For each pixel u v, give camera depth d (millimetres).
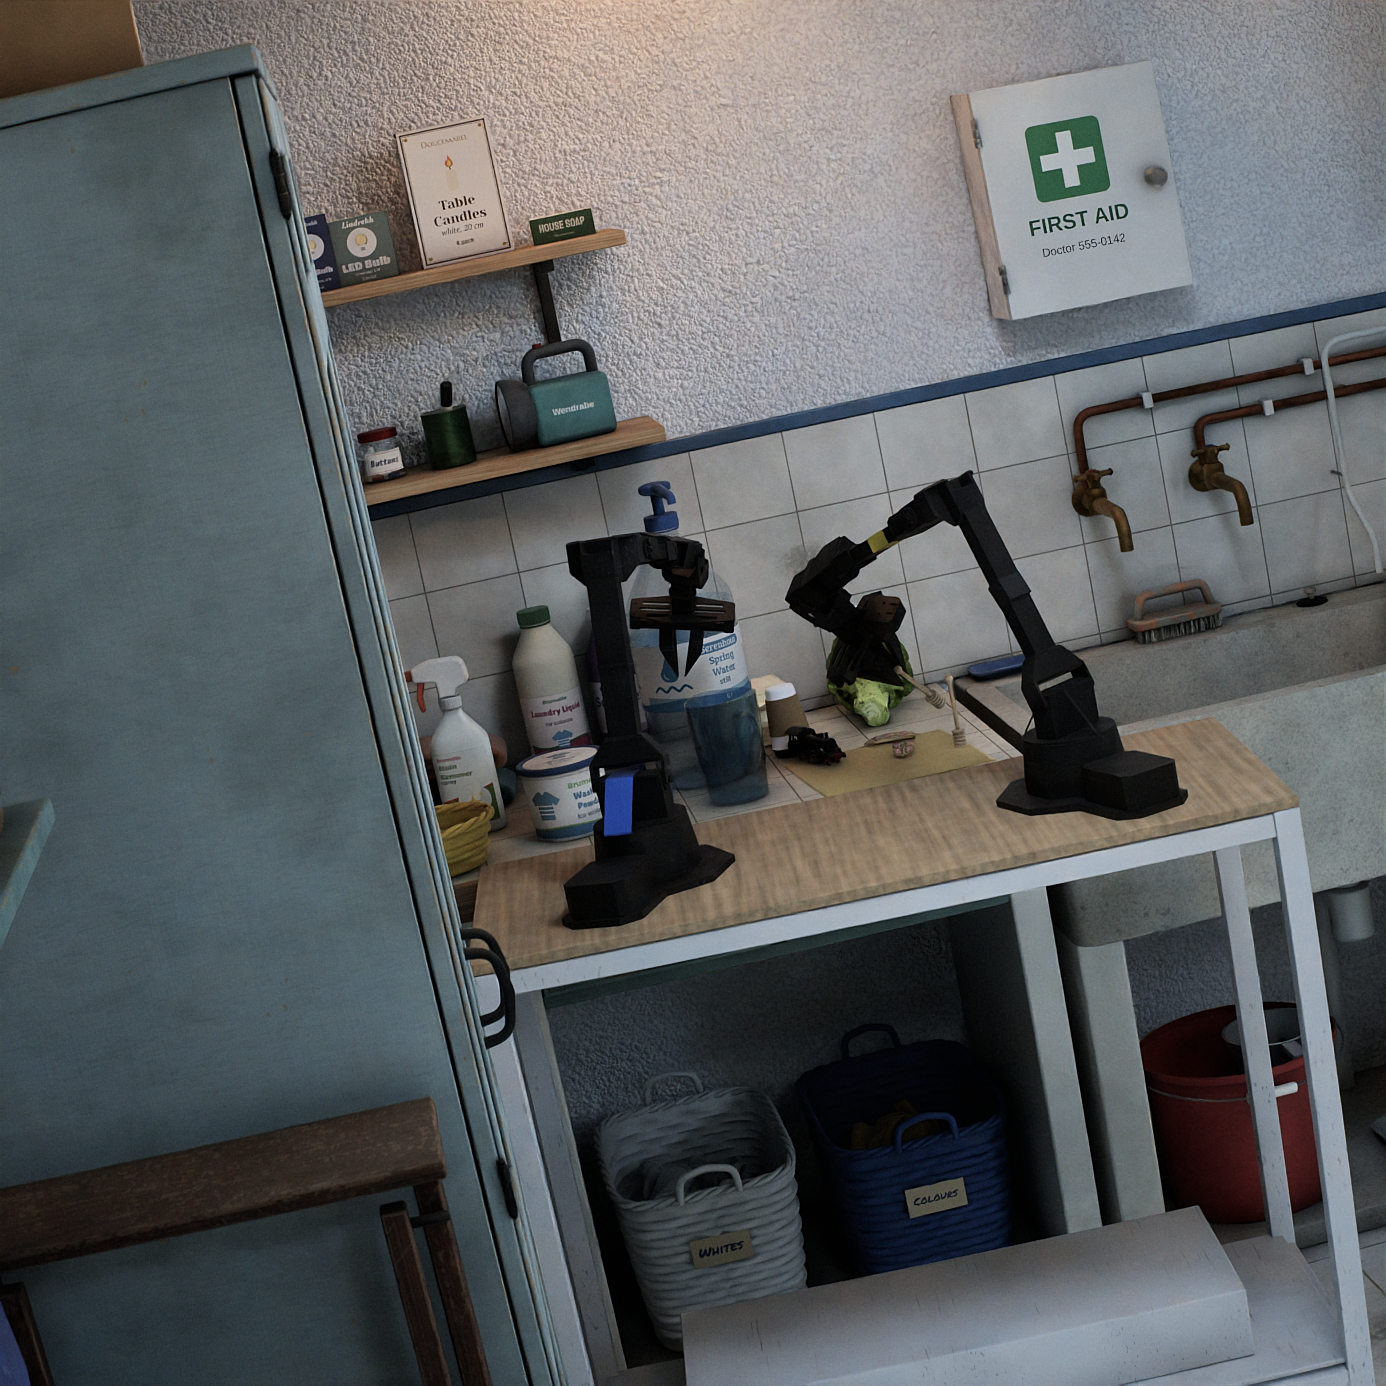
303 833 2291
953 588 4546
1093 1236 3869
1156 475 4549
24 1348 2230
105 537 2230
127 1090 2315
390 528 4429
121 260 2191
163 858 2283
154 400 2214
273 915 2301
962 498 3602
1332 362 4519
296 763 2280
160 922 2292
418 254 4367
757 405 4470
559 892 3643
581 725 4404
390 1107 2305
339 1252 2361
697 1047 4654
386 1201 2357
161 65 2160
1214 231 4497
